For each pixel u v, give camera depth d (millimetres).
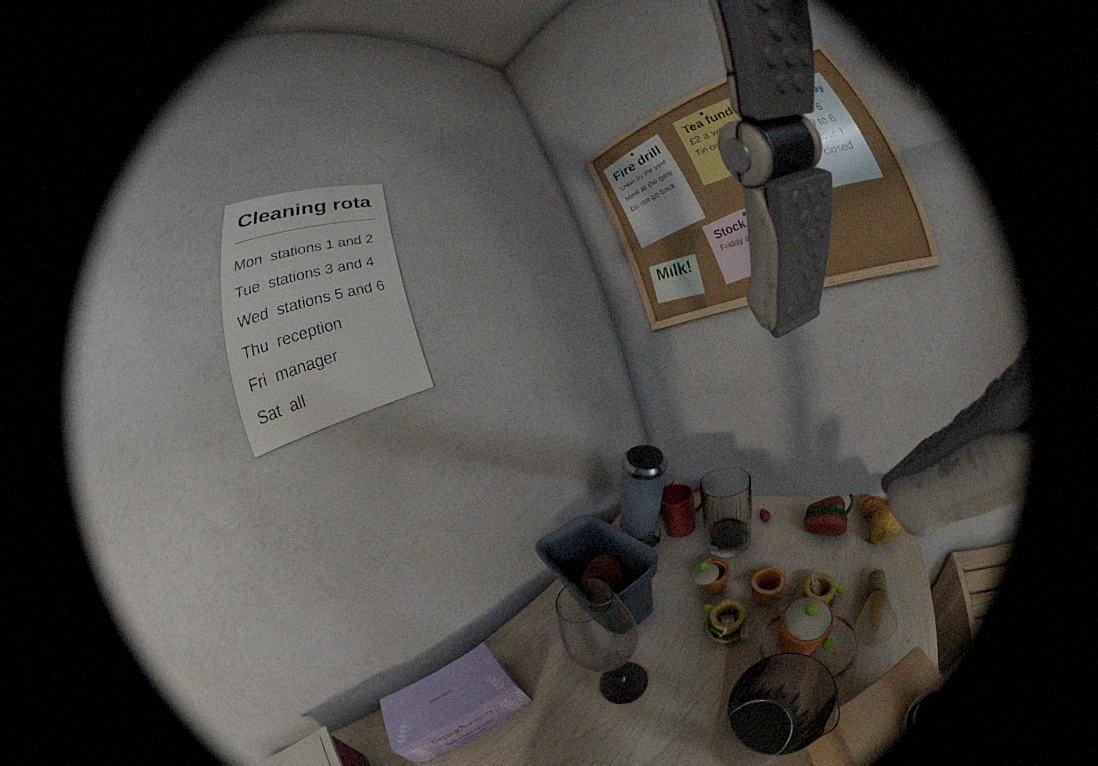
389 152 364
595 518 482
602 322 749
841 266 315
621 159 549
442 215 449
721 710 153
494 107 562
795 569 291
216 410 194
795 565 298
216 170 132
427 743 153
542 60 499
